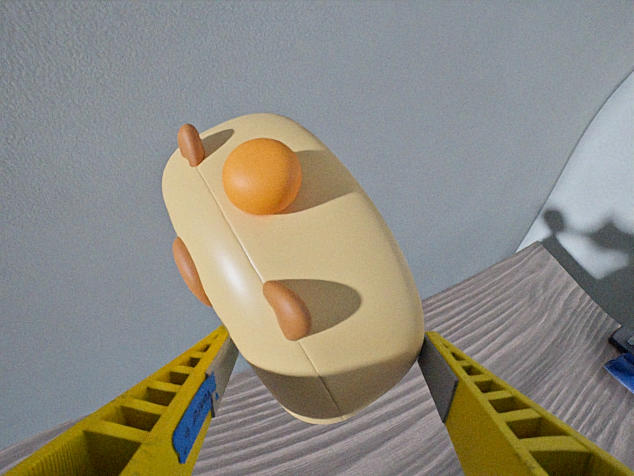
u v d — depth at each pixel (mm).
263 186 68
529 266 606
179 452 54
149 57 200
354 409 92
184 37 203
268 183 68
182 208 85
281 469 329
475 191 597
